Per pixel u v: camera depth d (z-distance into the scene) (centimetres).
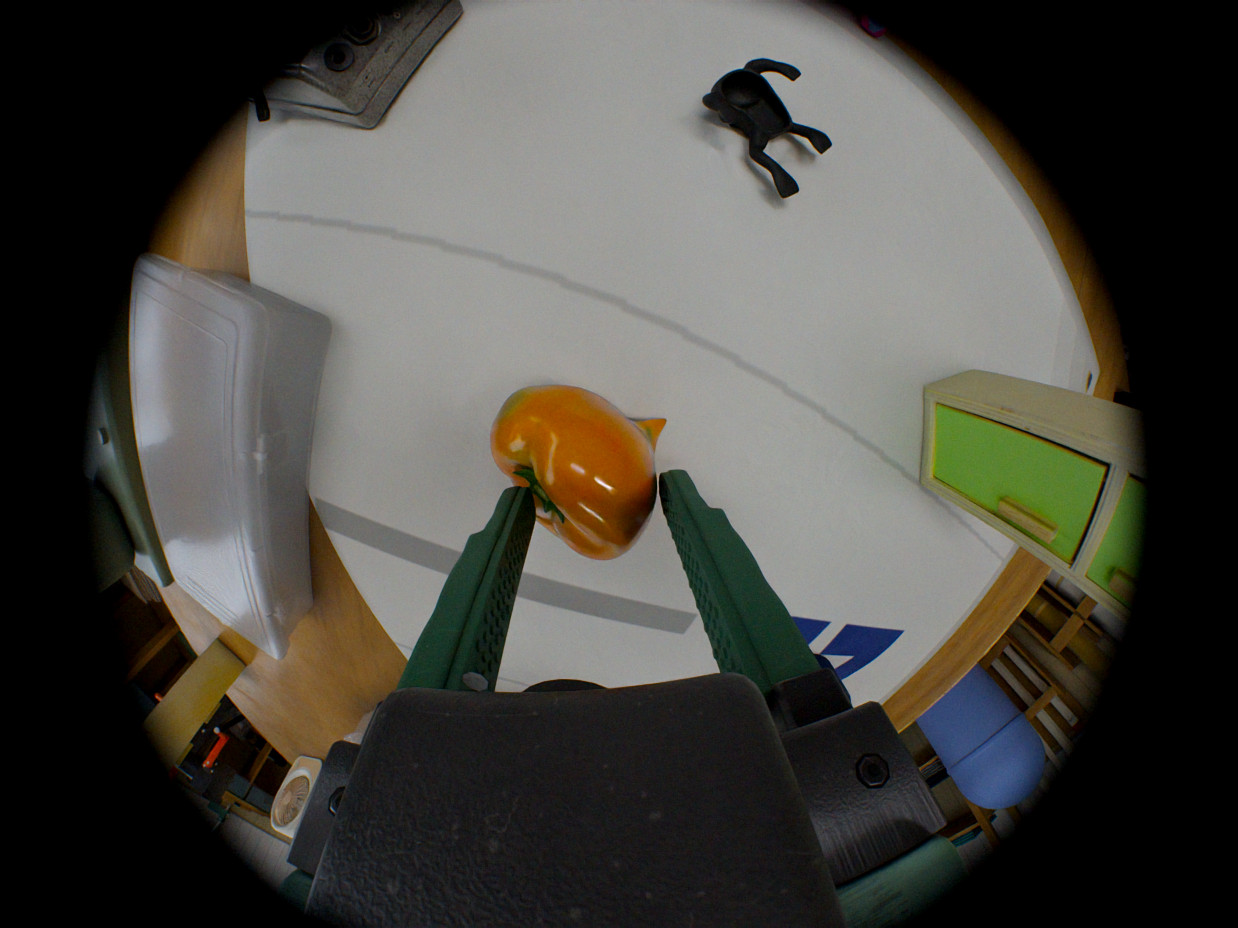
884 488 18.9
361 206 10.7
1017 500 10.5
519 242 12.6
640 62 8.5
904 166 10.0
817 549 20.6
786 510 19.1
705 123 10.1
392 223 11.4
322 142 8.4
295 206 9.8
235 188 8.1
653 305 14.1
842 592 22.8
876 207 11.4
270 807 123.0
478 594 7.5
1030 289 12.0
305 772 41.0
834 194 11.4
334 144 8.7
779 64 6.9
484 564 8.5
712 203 12.0
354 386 14.7
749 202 11.9
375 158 9.6
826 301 14.0
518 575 10.1
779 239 12.7
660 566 20.3
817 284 13.6
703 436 17.0
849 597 23.2
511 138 10.2
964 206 10.4
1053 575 85.6
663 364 15.3
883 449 17.7
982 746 64.0
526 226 12.3
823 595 22.7
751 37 7.3
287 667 26.8
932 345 14.7
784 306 14.2
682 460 17.5
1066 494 7.3
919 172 10.0
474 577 8.0
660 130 10.3
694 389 15.9
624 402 16.1
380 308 13.2
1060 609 82.7
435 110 8.9
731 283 13.7
